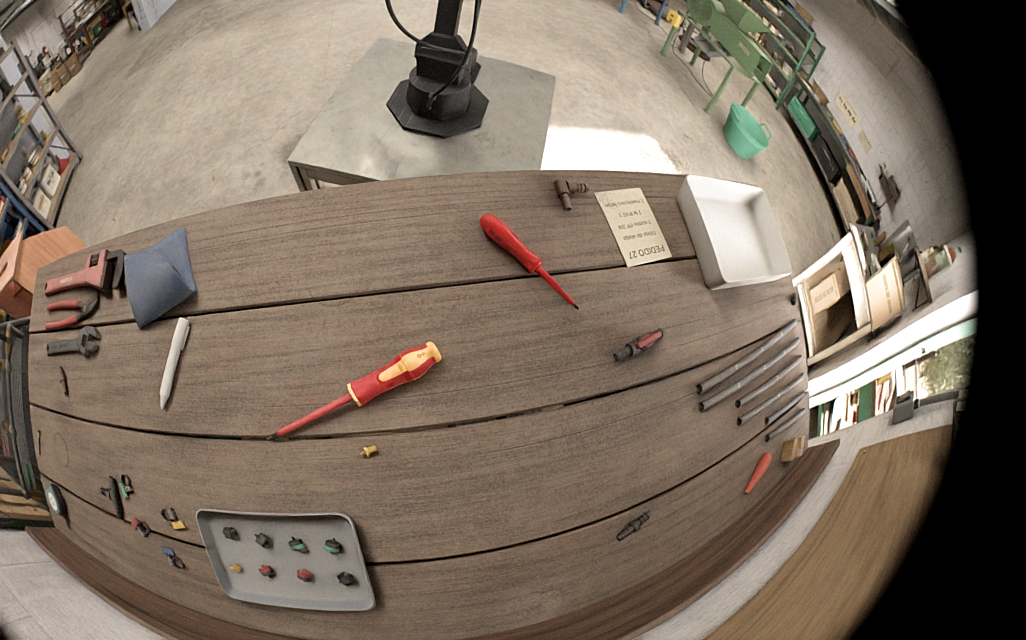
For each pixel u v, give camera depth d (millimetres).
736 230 553
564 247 525
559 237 530
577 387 458
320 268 506
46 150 1212
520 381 460
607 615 284
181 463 402
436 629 334
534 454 428
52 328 441
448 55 645
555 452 429
